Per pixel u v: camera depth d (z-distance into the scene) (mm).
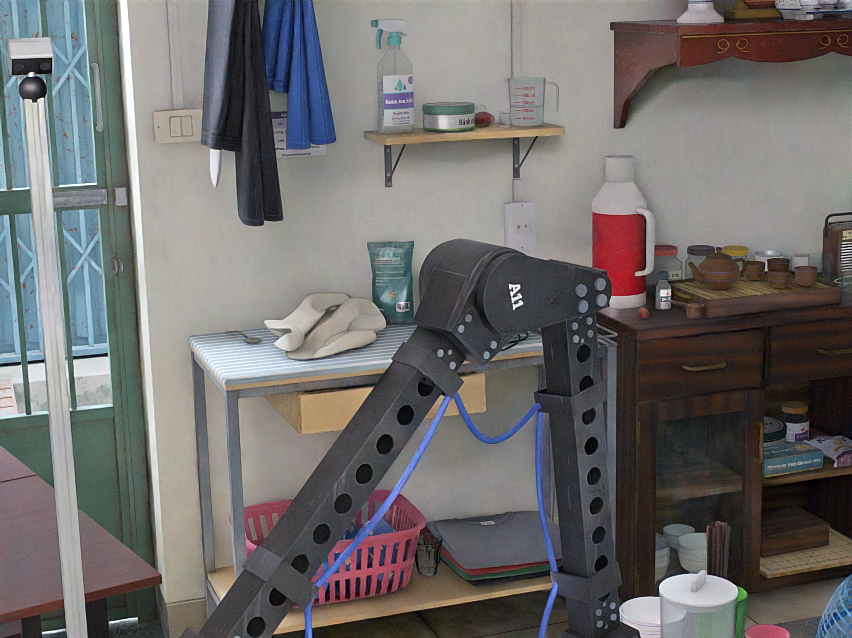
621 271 3863
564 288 1167
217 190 3674
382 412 1119
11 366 6157
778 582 3981
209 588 3808
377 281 3738
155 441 3761
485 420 4045
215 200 3678
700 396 3761
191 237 3677
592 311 1189
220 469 3825
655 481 3767
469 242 1170
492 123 3802
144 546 3985
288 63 3403
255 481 3863
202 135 3498
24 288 6260
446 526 3910
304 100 3389
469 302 1125
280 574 1081
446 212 3885
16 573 2412
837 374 3884
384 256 3727
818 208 4257
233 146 3401
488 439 1193
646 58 3780
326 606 3607
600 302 1188
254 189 3364
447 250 1168
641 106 4007
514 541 3798
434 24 3770
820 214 4263
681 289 3877
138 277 3767
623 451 3810
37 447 3858
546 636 3893
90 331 6327
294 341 3431
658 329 3676
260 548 1103
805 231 4258
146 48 3548
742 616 2689
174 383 3738
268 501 3886
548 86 3907
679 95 4038
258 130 3357
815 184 4237
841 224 4233
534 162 3938
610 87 3966
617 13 3929
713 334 3736
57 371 1552
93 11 3669
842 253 4182
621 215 3831
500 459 4085
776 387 4309
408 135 3644
